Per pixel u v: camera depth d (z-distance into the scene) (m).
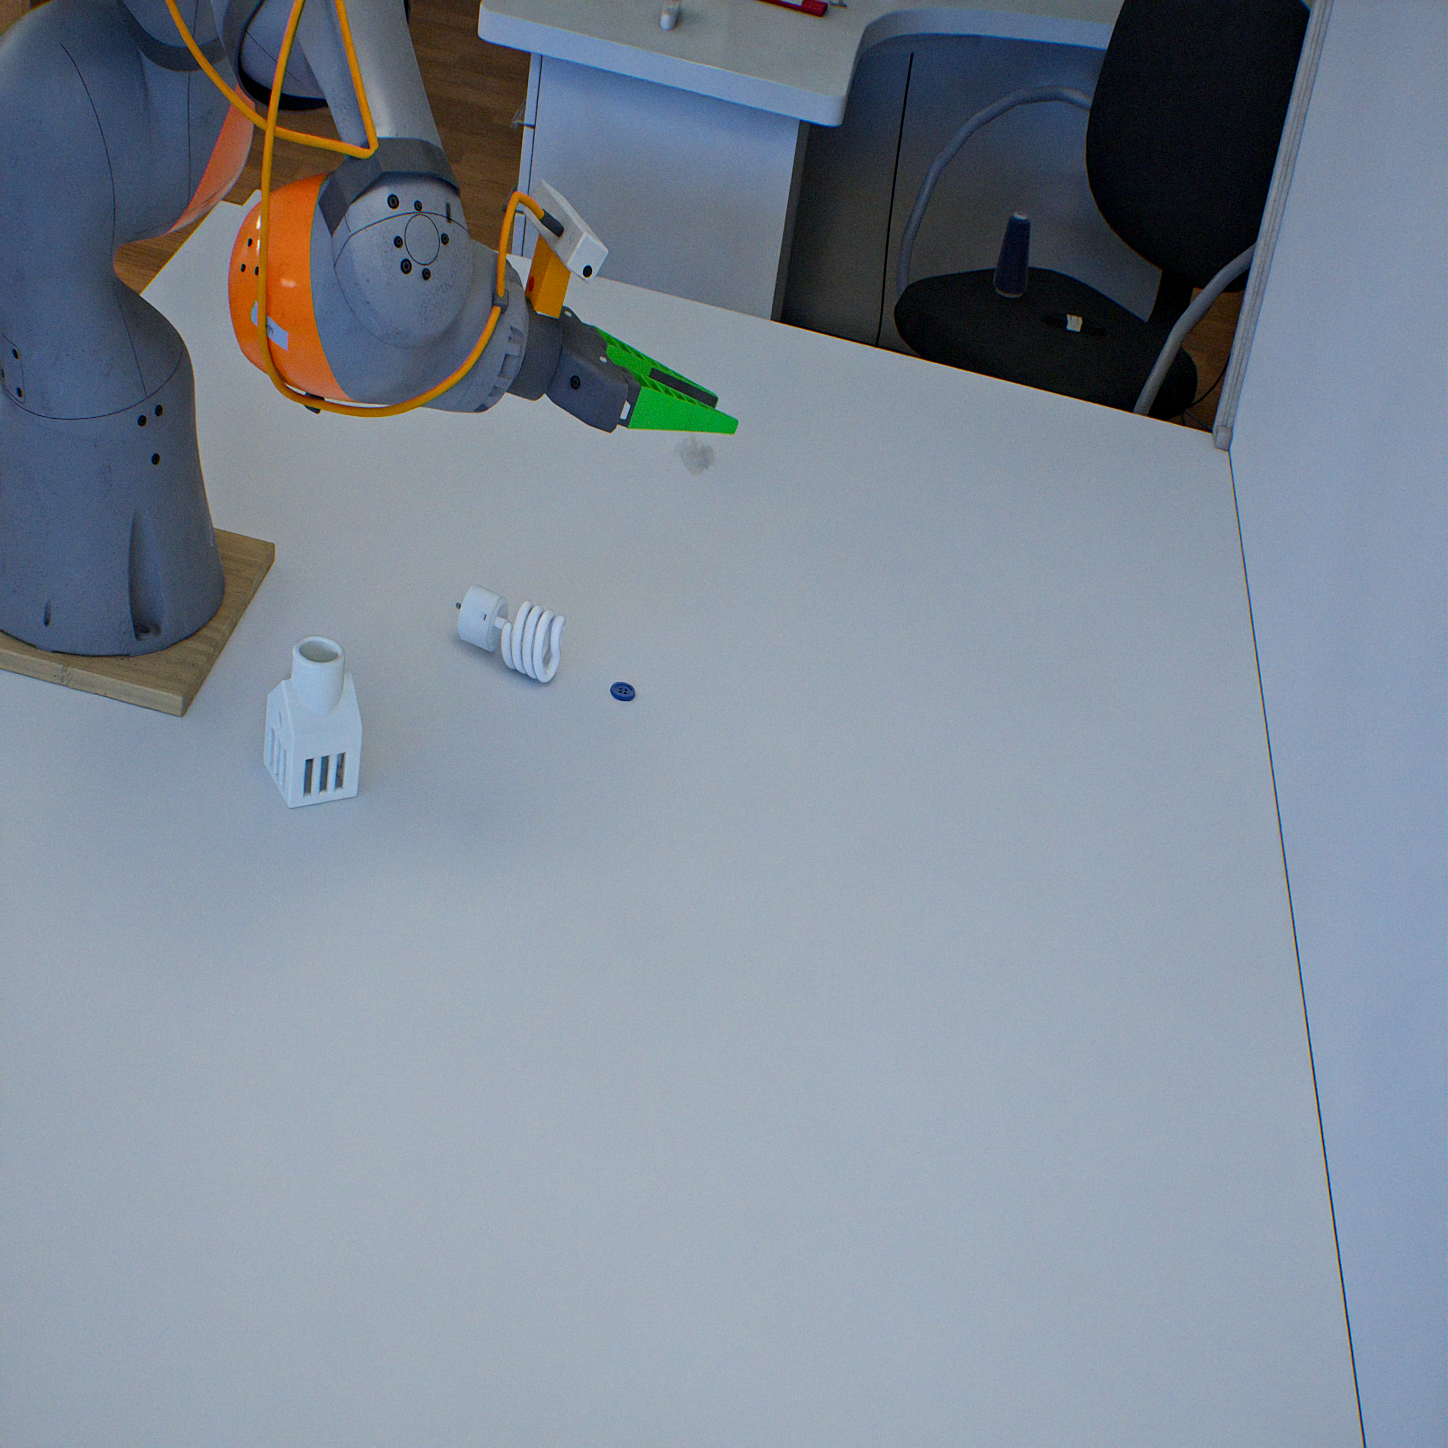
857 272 4.842
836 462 2.643
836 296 4.869
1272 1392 1.611
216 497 2.324
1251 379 2.790
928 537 2.537
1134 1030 1.907
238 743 1.997
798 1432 1.505
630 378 1.708
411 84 1.574
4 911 1.768
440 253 1.556
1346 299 2.302
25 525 2.007
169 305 2.649
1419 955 1.654
